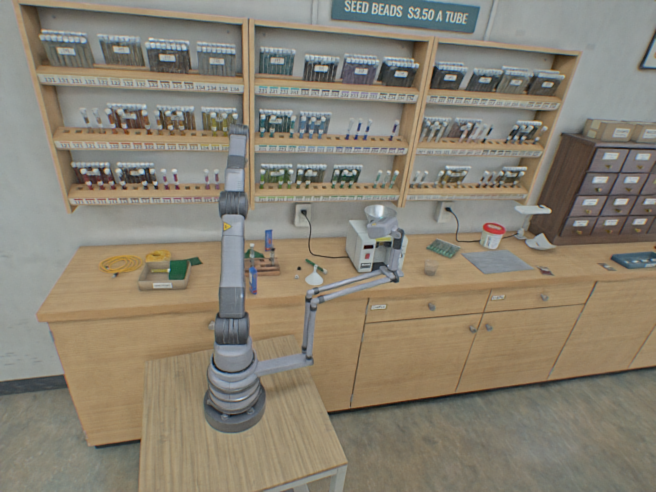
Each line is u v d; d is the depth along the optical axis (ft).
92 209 5.612
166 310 4.804
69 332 4.711
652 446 6.930
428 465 6.280
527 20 5.660
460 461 6.385
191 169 5.595
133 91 4.947
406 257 6.304
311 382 4.593
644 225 7.263
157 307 4.754
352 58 4.952
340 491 3.992
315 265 5.762
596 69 6.294
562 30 5.850
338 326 5.657
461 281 5.780
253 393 3.904
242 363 3.708
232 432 3.926
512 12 5.557
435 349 6.396
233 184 3.571
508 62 5.856
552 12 5.683
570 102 6.488
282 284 5.343
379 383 6.507
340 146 5.472
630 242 7.552
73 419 6.515
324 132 5.576
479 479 6.142
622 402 7.776
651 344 7.804
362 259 5.615
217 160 5.614
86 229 5.736
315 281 5.401
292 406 4.275
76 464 5.865
